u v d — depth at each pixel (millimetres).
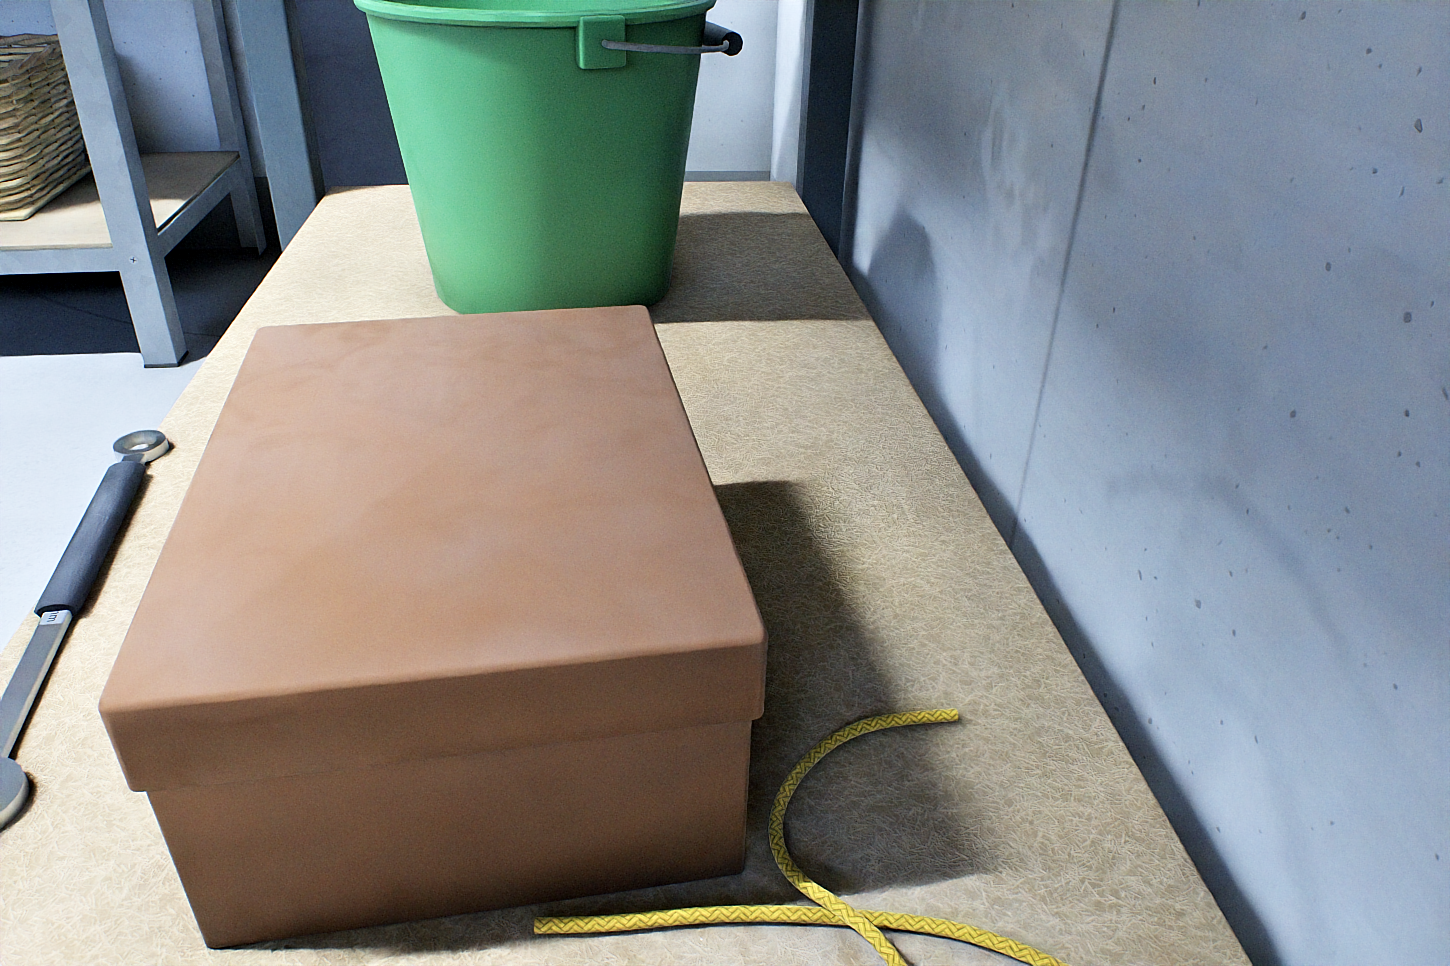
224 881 294
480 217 660
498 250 672
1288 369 380
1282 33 373
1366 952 346
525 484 346
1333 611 360
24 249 1063
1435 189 306
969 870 341
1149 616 487
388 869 304
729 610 292
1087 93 527
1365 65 332
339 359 424
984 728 396
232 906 300
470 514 330
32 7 1286
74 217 1139
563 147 630
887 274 914
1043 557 607
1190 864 344
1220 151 415
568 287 689
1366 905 346
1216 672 433
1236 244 408
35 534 865
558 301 694
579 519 329
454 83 610
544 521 328
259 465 352
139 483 522
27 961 302
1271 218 385
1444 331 305
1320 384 362
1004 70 633
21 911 316
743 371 657
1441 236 305
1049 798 367
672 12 614
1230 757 425
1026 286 614
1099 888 335
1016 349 635
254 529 320
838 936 319
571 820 309
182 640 275
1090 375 539
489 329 453
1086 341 541
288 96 900
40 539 859
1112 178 506
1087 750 387
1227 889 429
